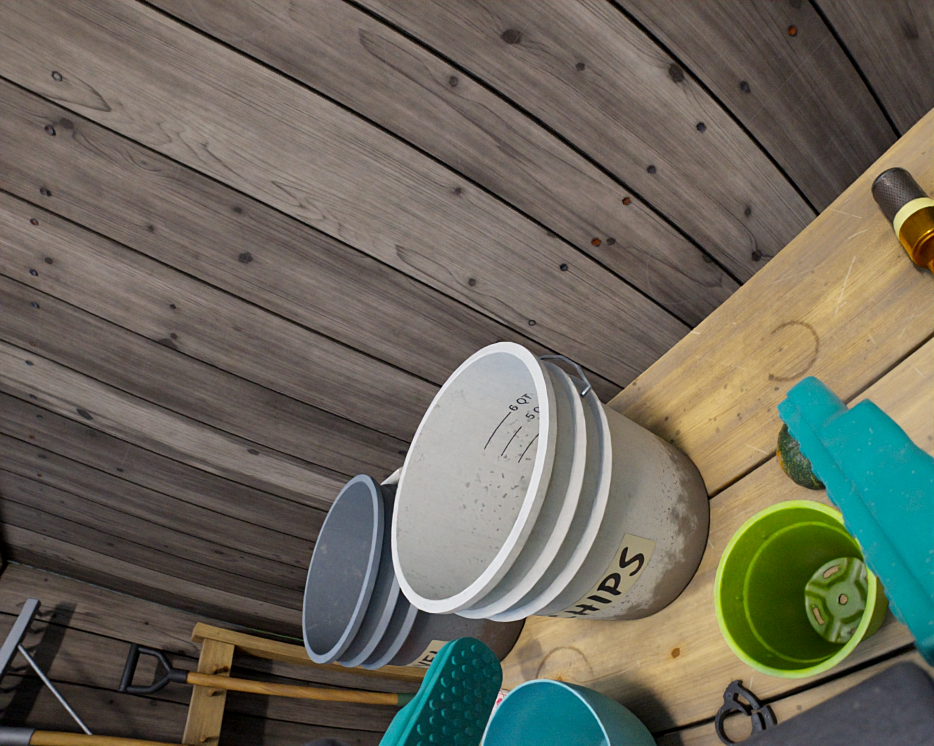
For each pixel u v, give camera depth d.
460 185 0.532
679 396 0.590
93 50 0.382
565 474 0.375
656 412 0.612
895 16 0.405
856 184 0.471
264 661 1.405
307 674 1.460
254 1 0.379
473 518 0.580
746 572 0.349
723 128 0.498
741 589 0.345
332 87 0.446
